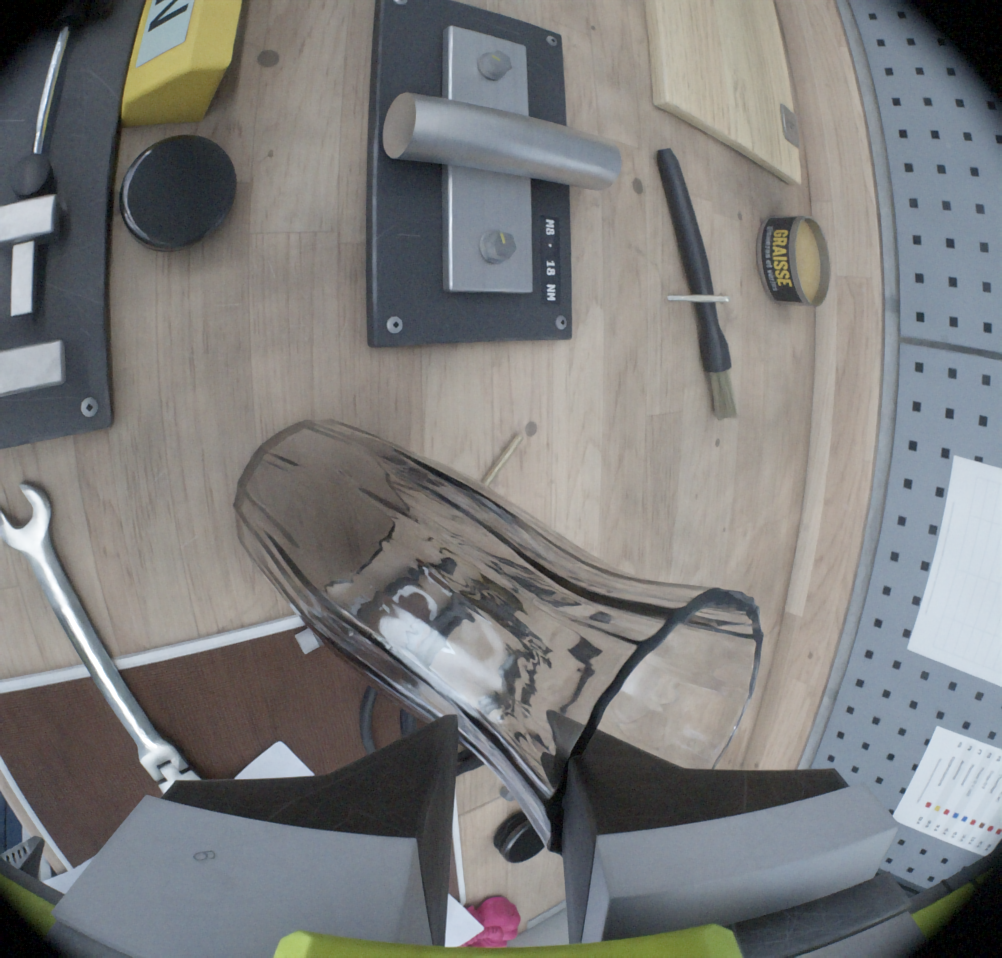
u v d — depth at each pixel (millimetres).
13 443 170
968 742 396
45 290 166
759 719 648
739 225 417
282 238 231
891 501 484
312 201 234
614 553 398
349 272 253
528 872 443
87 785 211
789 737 609
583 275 332
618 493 387
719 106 358
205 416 229
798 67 437
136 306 201
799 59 432
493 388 312
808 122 457
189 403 224
